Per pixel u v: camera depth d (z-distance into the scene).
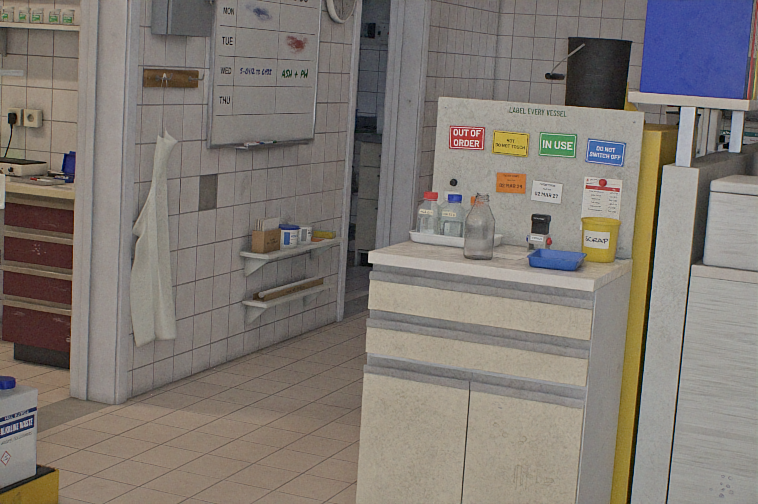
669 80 3.464
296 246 6.028
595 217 3.460
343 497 4.115
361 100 9.225
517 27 8.708
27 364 5.538
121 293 4.938
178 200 5.267
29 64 6.075
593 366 3.199
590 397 3.209
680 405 3.510
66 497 3.954
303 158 6.272
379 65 9.140
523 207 3.588
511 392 3.226
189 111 5.265
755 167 4.535
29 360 5.581
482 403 3.264
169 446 4.526
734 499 3.480
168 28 4.908
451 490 3.326
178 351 5.405
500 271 3.190
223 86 5.468
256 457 4.466
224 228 5.642
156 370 5.264
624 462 3.595
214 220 5.554
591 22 8.503
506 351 3.223
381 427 3.386
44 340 5.448
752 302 3.402
